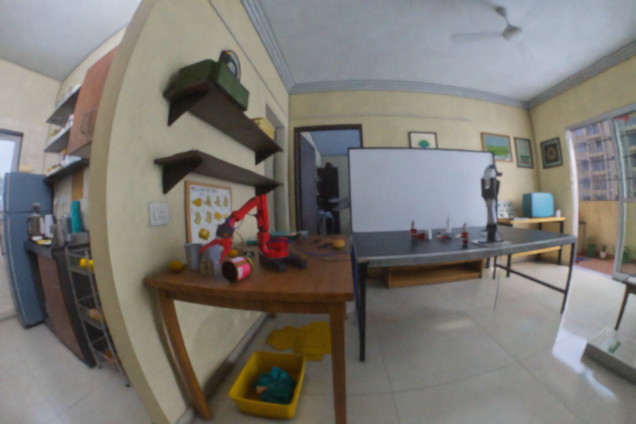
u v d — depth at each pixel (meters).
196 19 0.746
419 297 2.178
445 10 1.315
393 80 2.749
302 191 3.187
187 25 0.698
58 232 0.631
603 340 0.561
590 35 0.724
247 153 1.644
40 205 0.789
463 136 2.849
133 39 0.444
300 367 1.113
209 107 0.885
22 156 0.671
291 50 2.045
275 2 1.303
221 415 0.707
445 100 2.840
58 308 0.599
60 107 0.749
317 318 1.863
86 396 0.408
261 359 1.126
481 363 0.990
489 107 2.805
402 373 1.067
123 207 0.541
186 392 0.673
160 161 0.687
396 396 0.885
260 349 1.350
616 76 0.806
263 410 0.738
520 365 0.844
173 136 0.795
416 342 1.375
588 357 0.585
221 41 1.047
